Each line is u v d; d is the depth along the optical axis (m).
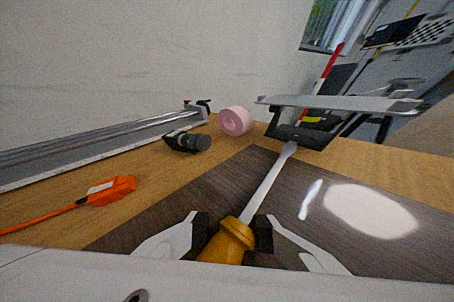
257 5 0.332
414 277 0.056
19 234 0.090
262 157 0.147
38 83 0.176
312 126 1.172
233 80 0.429
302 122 1.189
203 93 0.376
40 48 0.163
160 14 0.219
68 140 0.179
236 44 0.356
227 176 0.124
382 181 0.103
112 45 0.202
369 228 0.074
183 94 0.334
